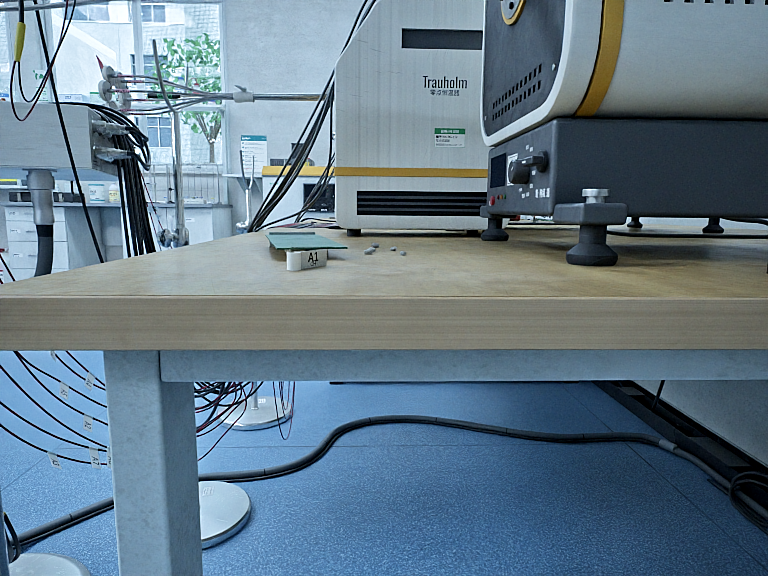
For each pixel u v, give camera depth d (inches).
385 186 32.91
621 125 18.47
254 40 162.61
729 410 65.97
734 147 18.74
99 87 44.96
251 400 80.68
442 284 12.44
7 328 10.50
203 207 148.72
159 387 12.87
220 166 169.74
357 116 32.20
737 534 52.42
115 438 12.98
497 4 25.83
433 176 32.89
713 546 50.50
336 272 14.57
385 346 10.87
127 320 10.57
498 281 13.06
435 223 33.38
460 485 61.22
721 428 67.43
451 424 77.81
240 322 10.67
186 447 14.77
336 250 22.24
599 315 10.95
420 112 32.31
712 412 69.18
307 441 72.39
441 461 67.01
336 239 30.18
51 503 56.70
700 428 71.04
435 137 32.56
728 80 17.42
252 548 49.54
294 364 12.87
